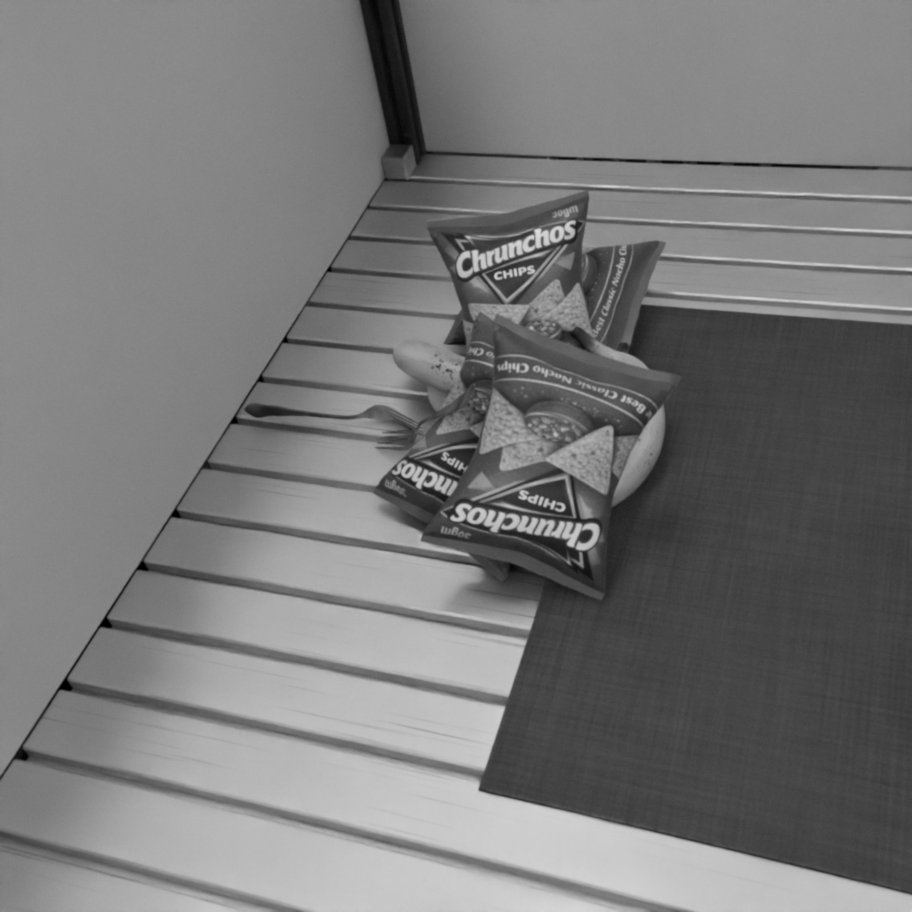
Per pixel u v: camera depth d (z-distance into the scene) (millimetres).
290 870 689
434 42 1168
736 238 1071
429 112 1229
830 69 1063
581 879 659
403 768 726
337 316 1076
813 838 655
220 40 904
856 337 946
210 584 860
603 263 969
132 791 743
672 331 986
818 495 832
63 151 746
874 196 1085
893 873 635
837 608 761
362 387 999
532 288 899
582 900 651
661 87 1126
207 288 928
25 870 716
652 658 754
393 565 847
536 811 692
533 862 670
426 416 958
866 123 1090
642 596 791
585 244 1100
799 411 896
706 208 1112
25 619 768
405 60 1181
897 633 742
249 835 709
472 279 910
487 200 1179
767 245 1056
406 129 1218
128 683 805
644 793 688
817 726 703
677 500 848
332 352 1038
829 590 772
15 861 721
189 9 860
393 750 738
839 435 871
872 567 781
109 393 822
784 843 655
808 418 889
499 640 785
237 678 794
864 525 807
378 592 830
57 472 779
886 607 757
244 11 932
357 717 757
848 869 640
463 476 775
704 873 652
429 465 838
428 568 840
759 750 697
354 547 865
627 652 760
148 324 856
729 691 728
